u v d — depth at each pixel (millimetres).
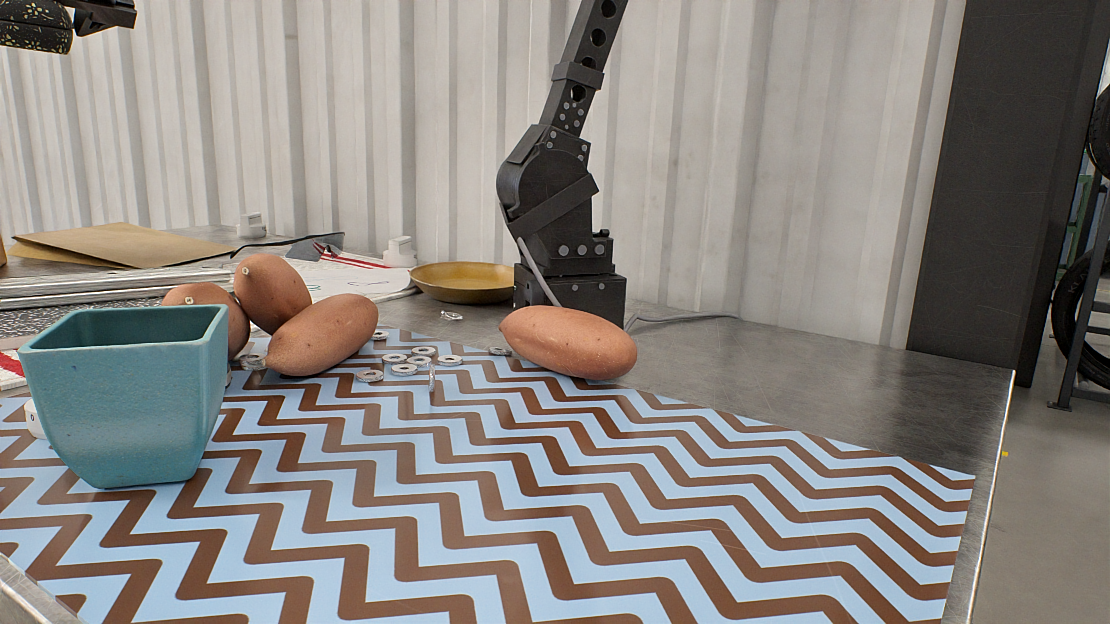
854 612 329
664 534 386
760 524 400
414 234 1144
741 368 669
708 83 841
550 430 511
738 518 405
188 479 423
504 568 351
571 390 589
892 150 742
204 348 384
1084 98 3071
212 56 1347
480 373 619
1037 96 656
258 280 552
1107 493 2405
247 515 388
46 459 440
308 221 1287
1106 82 6396
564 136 674
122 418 384
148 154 1535
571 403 561
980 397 619
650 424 528
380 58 1115
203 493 409
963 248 712
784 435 518
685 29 840
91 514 383
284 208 1285
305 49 1204
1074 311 3131
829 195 791
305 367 569
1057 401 3174
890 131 740
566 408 551
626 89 899
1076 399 3275
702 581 347
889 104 738
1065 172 3157
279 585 332
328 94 1187
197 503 398
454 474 442
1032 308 3325
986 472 480
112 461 393
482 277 959
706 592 339
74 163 1685
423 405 546
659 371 652
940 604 337
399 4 1049
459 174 1074
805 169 793
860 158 766
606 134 919
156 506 393
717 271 858
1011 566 1971
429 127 1088
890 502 429
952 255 718
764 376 650
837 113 770
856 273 791
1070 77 640
